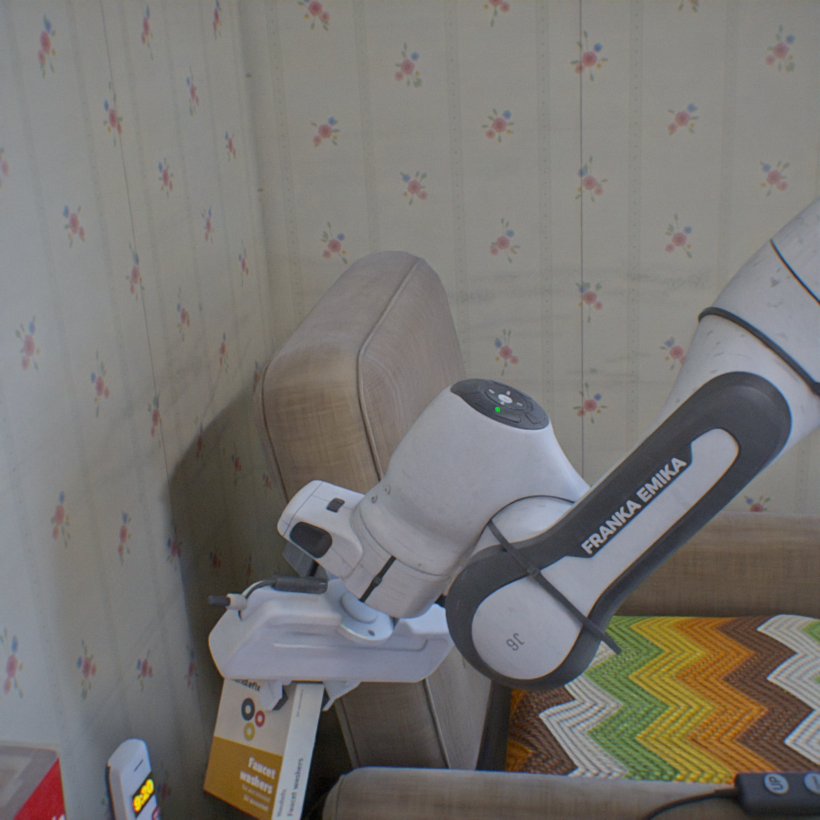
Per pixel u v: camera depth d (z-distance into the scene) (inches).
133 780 39.87
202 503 61.76
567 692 59.56
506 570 28.24
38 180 43.92
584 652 28.42
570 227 69.24
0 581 41.29
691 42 64.56
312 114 69.25
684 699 59.08
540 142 67.76
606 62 65.63
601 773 54.41
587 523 27.59
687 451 26.85
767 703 58.43
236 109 67.11
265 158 70.64
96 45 48.82
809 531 68.00
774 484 72.96
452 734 52.34
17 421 42.43
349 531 33.04
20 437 42.65
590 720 57.84
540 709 57.25
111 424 50.44
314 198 71.05
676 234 68.42
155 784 55.50
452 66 67.01
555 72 66.25
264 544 72.89
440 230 70.53
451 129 68.29
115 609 50.92
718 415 26.61
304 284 73.11
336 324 49.54
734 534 68.64
